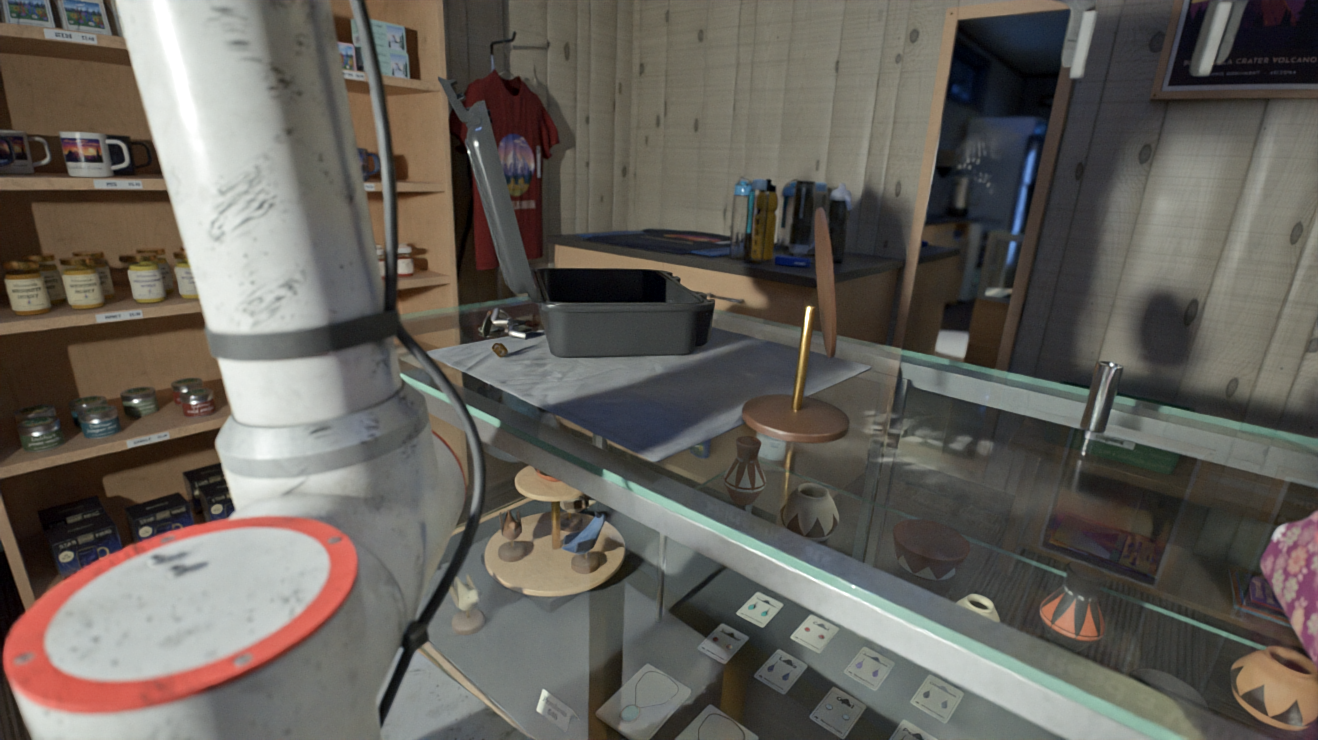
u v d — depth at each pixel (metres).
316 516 0.311
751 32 2.542
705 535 0.415
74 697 0.195
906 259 2.311
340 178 0.318
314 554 0.274
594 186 2.980
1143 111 1.792
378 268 0.355
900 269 2.354
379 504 0.344
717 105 2.720
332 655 0.244
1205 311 1.795
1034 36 1.915
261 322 0.308
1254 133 1.650
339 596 0.249
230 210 0.290
